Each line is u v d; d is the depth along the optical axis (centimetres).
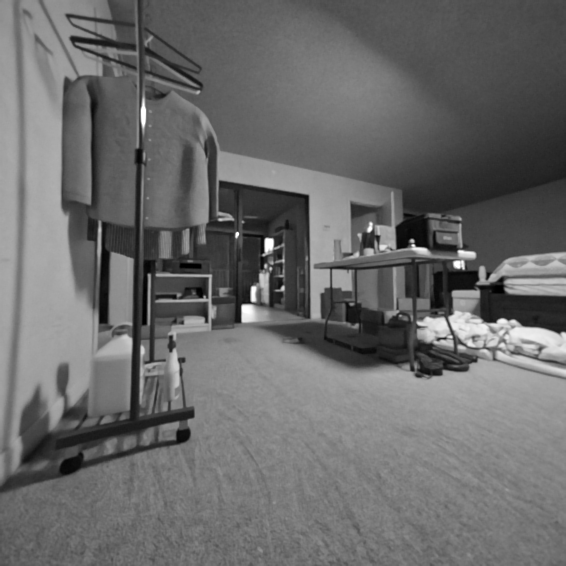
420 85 239.4
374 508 59.3
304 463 73.5
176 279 315.6
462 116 283.9
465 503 61.6
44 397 89.4
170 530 54.7
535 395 121.3
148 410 105.4
